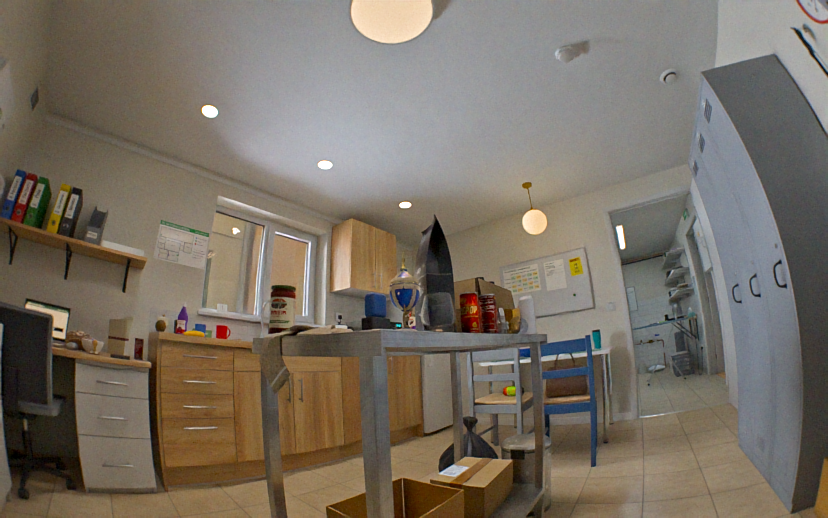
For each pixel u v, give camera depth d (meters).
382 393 0.511
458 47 1.424
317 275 3.177
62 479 0.676
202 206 2.197
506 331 0.987
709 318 3.068
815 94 0.426
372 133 2.098
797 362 0.495
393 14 1.191
